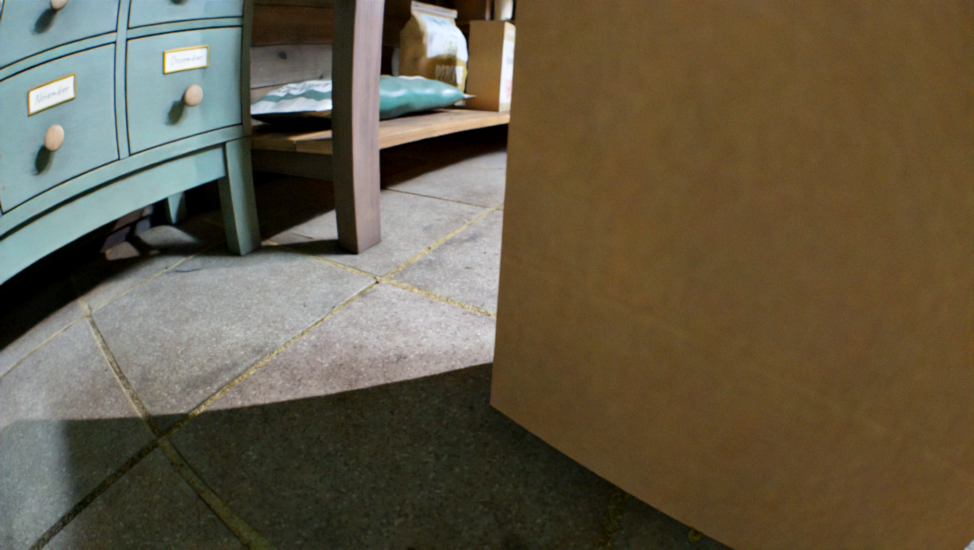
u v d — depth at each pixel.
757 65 0.138
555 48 0.203
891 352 0.120
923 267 0.101
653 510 0.247
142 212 0.638
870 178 0.115
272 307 0.452
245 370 0.349
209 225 0.687
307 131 0.651
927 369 0.102
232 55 0.429
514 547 0.223
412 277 0.547
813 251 0.146
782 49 0.126
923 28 0.064
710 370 0.200
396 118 0.813
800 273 0.153
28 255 0.214
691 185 0.181
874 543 0.119
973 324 0.077
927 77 0.074
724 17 0.139
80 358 0.291
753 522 0.191
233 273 0.518
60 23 0.153
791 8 0.114
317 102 0.611
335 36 0.460
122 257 0.536
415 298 0.497
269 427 0.291
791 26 0.118
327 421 0.309
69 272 0.462
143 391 0.285
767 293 0.168
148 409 0.268
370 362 0.384
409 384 0.362
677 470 0.229
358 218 0.575
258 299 0.464
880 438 0.125
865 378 0.132
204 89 0.409
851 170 0.121
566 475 0.280
